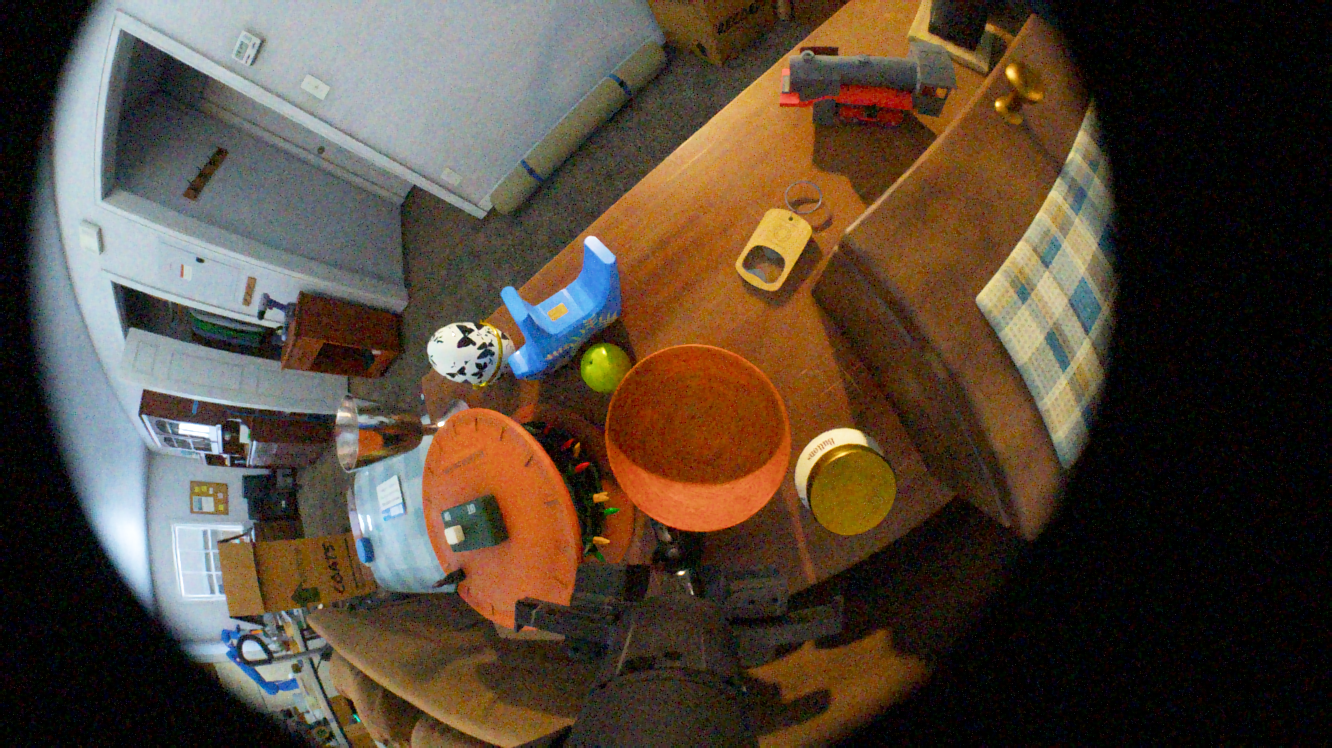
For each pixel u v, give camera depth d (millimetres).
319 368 1653
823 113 194
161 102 936
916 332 78
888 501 90
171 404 1279
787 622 74
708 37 1037
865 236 95
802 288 193
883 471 99
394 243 2397
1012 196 53
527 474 178
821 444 142
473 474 204
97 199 466
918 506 97
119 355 902
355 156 2245
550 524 158
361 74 977
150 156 822
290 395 1909
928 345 72
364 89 1026
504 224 1678
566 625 98
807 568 123
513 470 185
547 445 238
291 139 1848
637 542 196
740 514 133
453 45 1065
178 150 1018
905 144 162
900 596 78
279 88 833
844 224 184
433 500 220
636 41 1359
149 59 672
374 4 810
